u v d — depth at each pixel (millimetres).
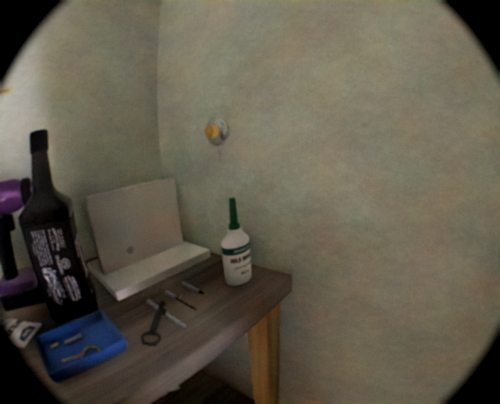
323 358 454
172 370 213
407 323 332
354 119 331
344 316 407
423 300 311
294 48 354
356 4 268
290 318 484
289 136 401
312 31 327
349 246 379
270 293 358
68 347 205
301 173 404
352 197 361
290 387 539
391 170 315
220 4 411
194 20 462
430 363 304
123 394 164
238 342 613
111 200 384
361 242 365
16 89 283
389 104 293
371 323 375
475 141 225
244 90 431
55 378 144
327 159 372
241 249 371
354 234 370
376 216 343
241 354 622
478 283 246
